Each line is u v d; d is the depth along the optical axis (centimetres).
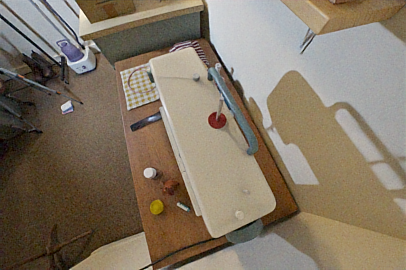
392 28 15.3
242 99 62.3
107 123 139.9
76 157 128.1
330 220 34.1
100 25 55.6
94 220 109.2
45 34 141.0
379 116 19.3
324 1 13.4
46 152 130.4
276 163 52.5
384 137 19.5
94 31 54.4
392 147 19.0
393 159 19.2
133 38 64.2
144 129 54.6
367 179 23.5
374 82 18.7
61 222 108.7
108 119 141.5
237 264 32.0
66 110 143.5
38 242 103.6
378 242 22.2
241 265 31.1
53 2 122.2
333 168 29.7
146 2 60.9
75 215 110.6
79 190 117.6
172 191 40.7
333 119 26.3
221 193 18.3
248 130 17.8
